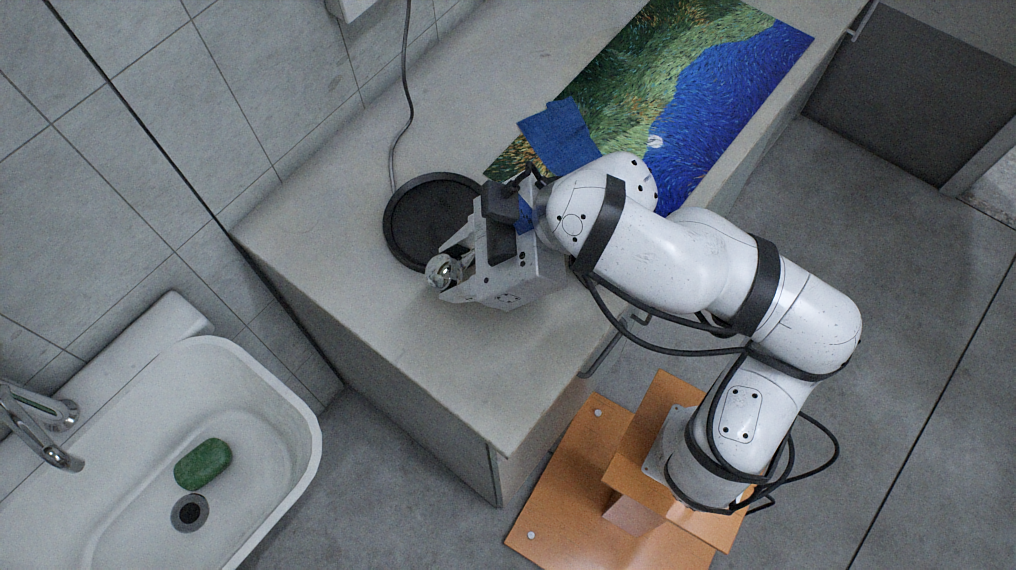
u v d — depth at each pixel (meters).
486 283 0.718
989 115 1.842
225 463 1.045
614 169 0.617
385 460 1.770
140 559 1.008
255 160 1.045
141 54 0.786
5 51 0.666
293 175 1.136
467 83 1.218
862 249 2.024
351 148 1.158
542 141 1.156
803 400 0.652
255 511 1.036
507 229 0.704
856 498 1.717
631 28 1.268
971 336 1.910
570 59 1.240
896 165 2.155
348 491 1.737
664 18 1.278
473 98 1.203
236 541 1.017
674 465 0.742
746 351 0.624
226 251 1.115
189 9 0.803
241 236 1.086
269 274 1.186
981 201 2.092
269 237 1.085
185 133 0.905
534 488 1.724
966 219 2.065
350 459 1.772
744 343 0.683
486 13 1.292
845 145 2.188
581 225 0.590
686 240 0.568
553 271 0.690
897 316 1.930
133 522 1.031
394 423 1.812
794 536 1.680
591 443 1.771
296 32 0.961
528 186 0.712
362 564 1.662
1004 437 1.780
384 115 1.188
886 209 2.083
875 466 1.751
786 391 0.637
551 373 0.982
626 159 0.629
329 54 1.042
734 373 0.630
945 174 2.065
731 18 1.276
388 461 1.769
